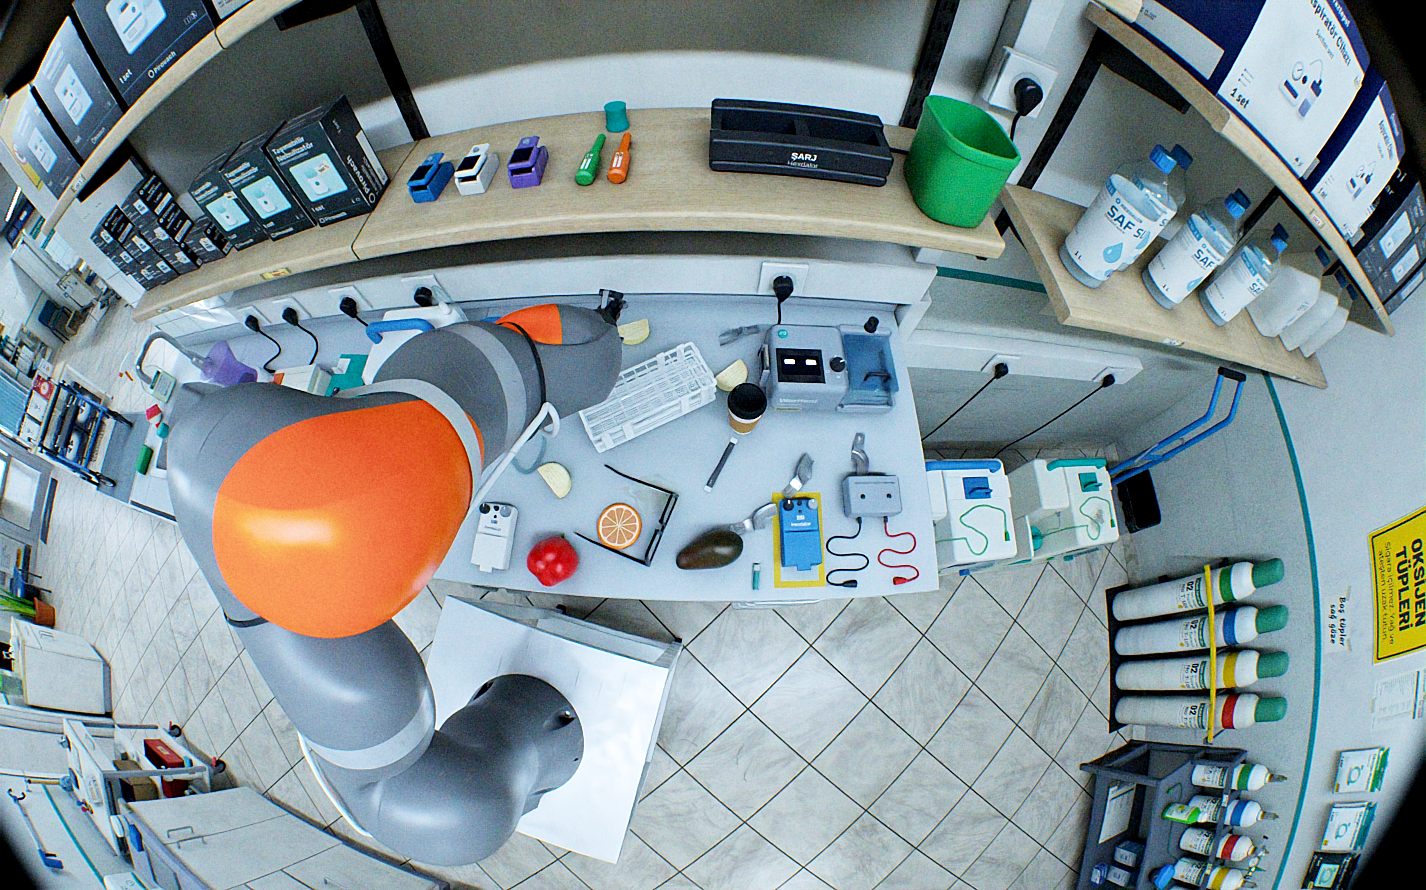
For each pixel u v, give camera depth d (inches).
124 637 48.10
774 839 46.89
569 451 32.93
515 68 19.12
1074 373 42.18
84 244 17.12
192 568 59.05
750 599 28.68
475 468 11.13
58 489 62.13
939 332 40.51
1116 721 47.99
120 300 103.76
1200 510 43.58
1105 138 18.33
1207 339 18.97
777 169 18.26
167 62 6.22
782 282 31.05
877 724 53.53
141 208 12.77
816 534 29.34
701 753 52.78
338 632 6.84
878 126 17.63
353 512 6.64
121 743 23.85
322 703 8.31
